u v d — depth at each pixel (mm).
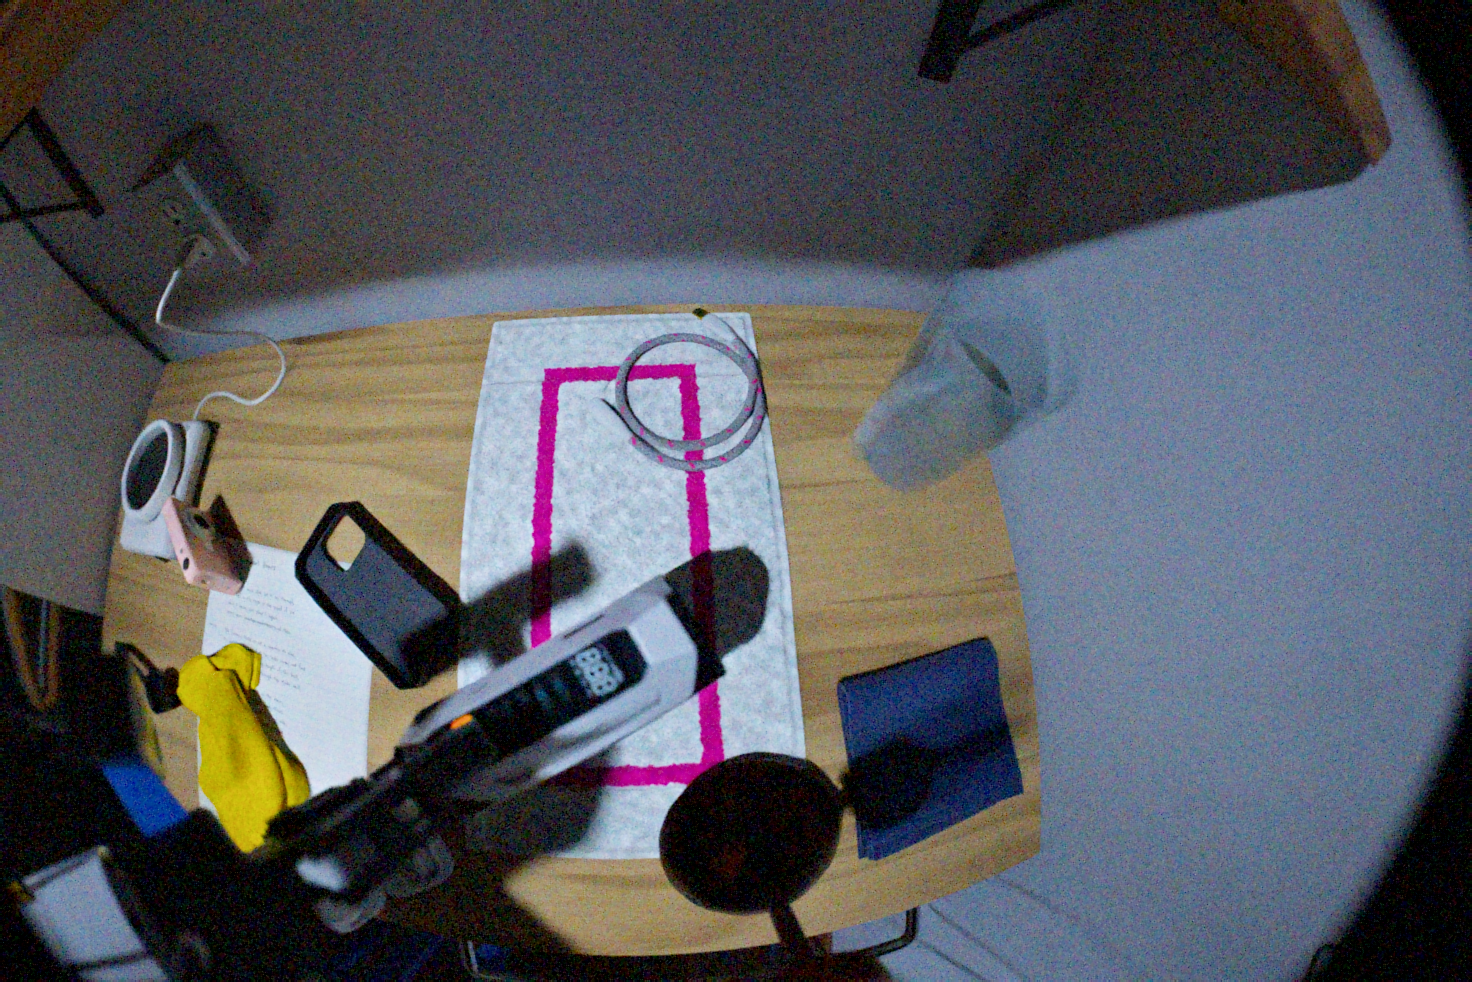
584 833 247
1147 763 179
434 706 216
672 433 373
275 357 387
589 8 197
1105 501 263
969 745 275
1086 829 211
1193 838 114
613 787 263
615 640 204
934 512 362
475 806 190
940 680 289
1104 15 154
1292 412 112
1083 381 283
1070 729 264
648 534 339
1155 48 138
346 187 275
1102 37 170
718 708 291
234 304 349
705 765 274
